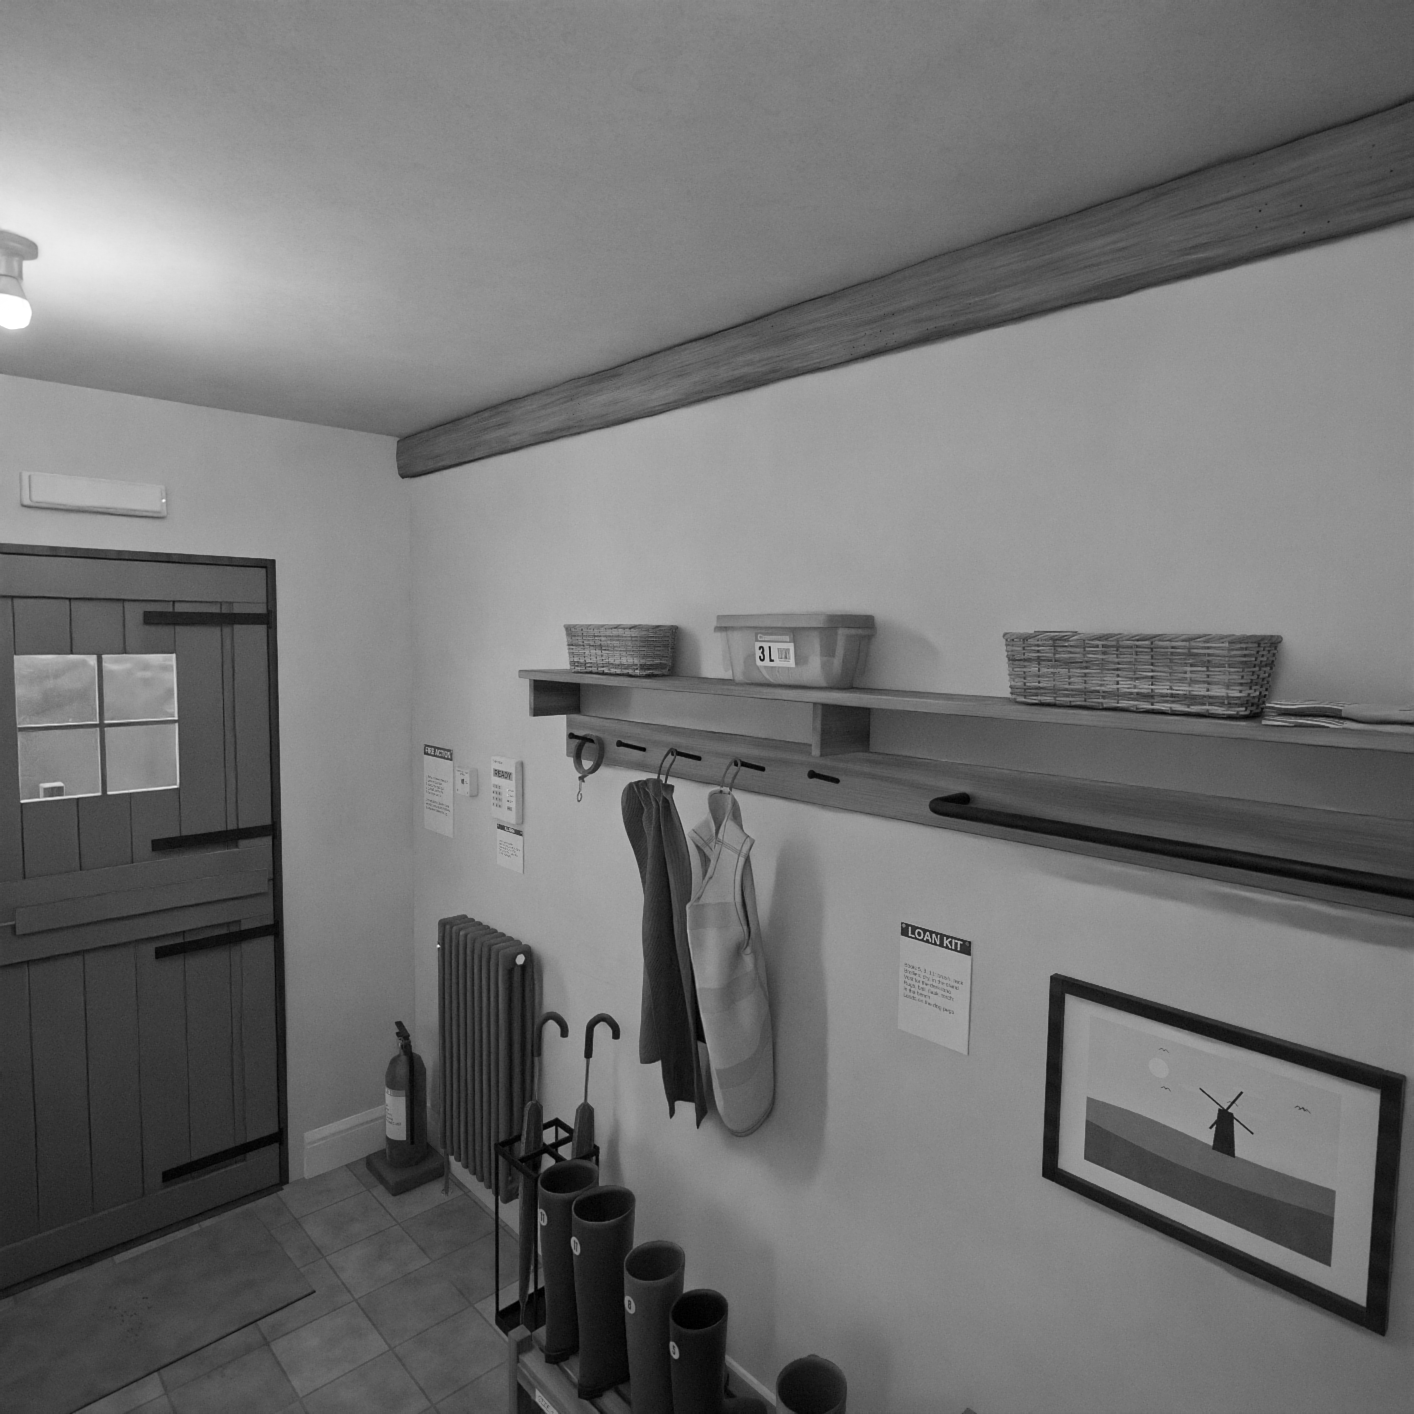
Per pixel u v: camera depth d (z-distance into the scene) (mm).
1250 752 1282
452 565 2962
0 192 1384
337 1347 2342
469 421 2754
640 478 2242
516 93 1112
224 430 2761
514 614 2696
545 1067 2672
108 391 2555
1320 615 1214
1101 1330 1474
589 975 2489
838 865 1834
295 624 2936
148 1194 2765
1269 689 1261
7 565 2426
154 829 2715
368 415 2812
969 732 1605
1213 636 1170
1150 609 1373
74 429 2507
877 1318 1808
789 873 1933
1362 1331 1212
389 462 3114
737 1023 1855
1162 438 1350
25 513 2445
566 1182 2167
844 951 1832
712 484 2056
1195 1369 1370
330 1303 2494
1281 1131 1264
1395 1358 1186
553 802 2584
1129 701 1265
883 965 1762
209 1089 2864
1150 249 1310
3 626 2442
